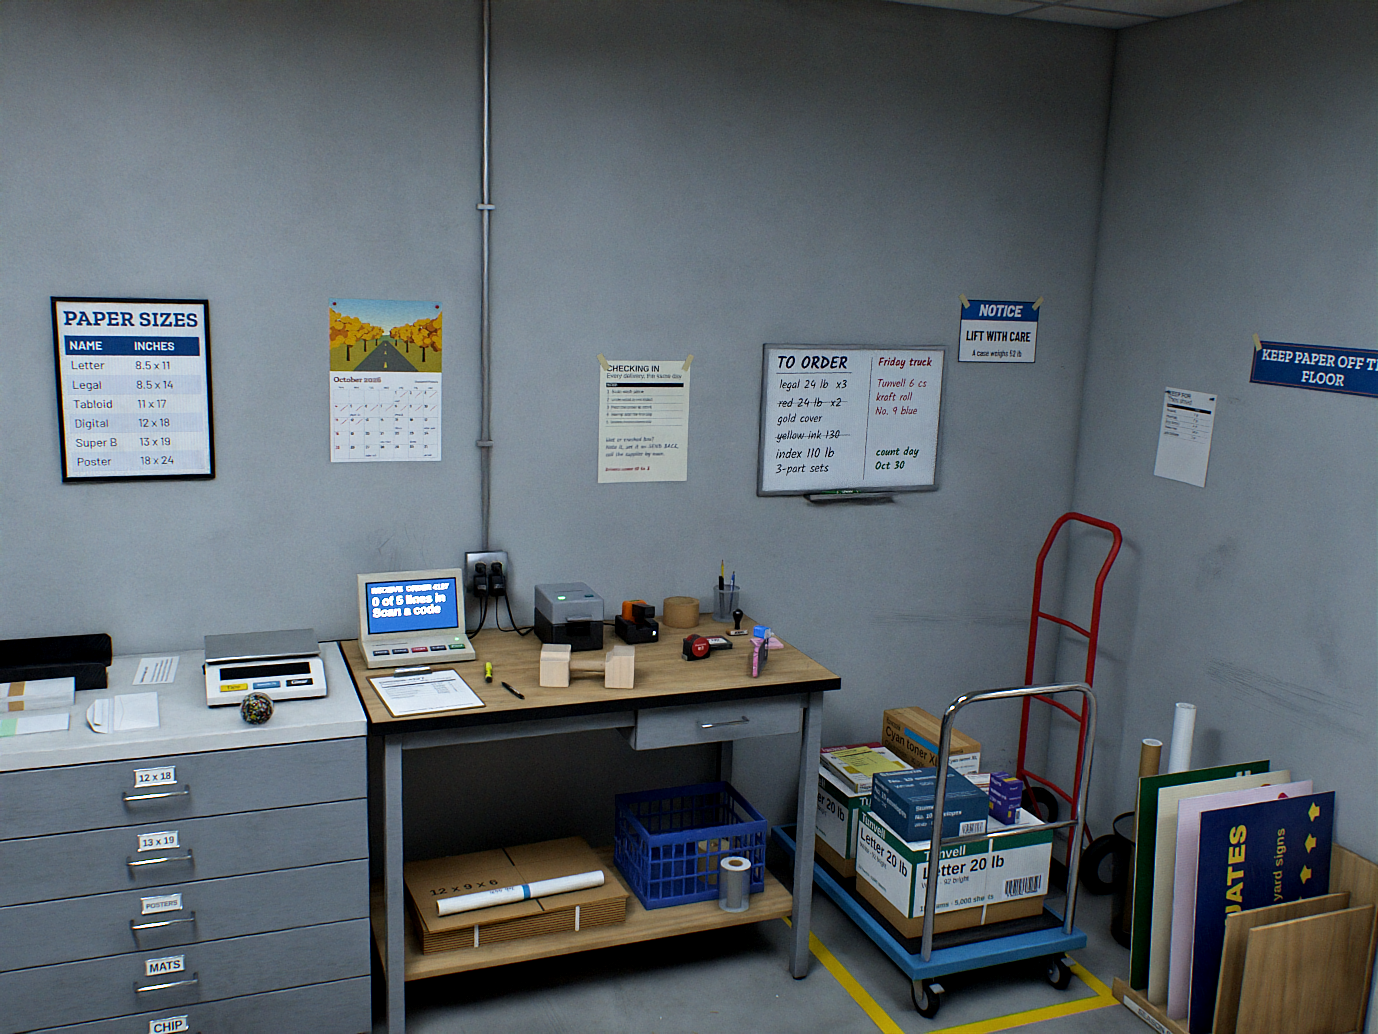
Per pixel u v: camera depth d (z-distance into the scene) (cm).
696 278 376.3
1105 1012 349.8
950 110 395.6
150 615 339.4
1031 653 429.5
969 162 401.7
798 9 371.2
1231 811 328.8
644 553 388.0
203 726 290.2
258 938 298.8
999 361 420.4
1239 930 325.5
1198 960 330.6
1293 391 352.5
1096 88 413.1
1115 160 415.4
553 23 346.7
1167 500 399.7
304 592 353.0
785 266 385.9
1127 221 411.3
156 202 320.2
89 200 314.7
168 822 285.9
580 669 327.3
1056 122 410.2
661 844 352.9
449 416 357.9
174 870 288.5
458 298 352.2
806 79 376.4
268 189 329.0
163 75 315.1
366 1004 312.1
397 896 310.5
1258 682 368.5
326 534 352.0
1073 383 433.1
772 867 426.6
